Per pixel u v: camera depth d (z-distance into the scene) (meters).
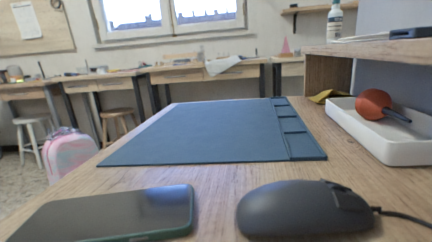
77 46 2.274
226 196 0.239
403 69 0.438
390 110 0.360
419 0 0.389
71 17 2.184
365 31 0.579
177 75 1.855
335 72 0.636
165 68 1.813
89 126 2.572
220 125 0.458
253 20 2.070
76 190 0.272
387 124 0.394
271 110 0.537
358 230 0.173
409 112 0.373
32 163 2.375
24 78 2.091
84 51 2.286
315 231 0.171
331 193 0.181
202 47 2.007
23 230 0.199
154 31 2.196
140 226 0.193
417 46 0.185
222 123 0.470
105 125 2.154
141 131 0.461
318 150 0.319
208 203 0.230
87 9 2.148
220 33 2.098
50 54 2.324
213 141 0.380
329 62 0.629
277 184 0.191
